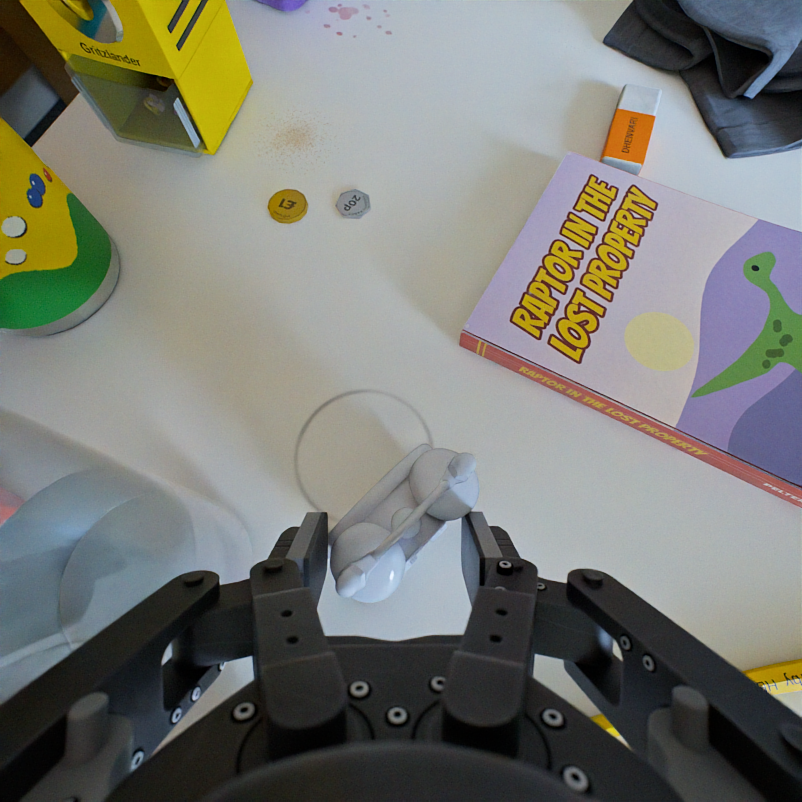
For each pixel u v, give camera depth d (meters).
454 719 0.074
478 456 0.237
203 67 0.284
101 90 0.300
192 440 0.246
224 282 0.279
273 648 0.093
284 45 0.350
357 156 0.310
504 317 0.246
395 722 0.083
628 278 0.252
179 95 0.328
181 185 0.307
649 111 0.298
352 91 0.331
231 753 0.078
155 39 0.250
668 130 0.308
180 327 0.270
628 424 0.238
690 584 0.214
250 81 0.331
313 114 0.325
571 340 0.240
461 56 0.339
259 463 0.240
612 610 0.114
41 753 0.084
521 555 0.220
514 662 0.089
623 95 0.304
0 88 1.224
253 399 0.253
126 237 0.293
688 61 0.314
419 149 0.310
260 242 0.289
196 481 0.238
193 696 0.117
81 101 0.335
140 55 0.261
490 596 0.110
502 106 0.321
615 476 0.232
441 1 0.360
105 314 0.274
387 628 0.212
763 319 0.241
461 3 0.359
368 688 0.091
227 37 0.299
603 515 0.225
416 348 0.260
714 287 0.248
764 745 0.082
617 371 0.234
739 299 0.245
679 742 0.089
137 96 0.325
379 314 0.268
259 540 0.227
